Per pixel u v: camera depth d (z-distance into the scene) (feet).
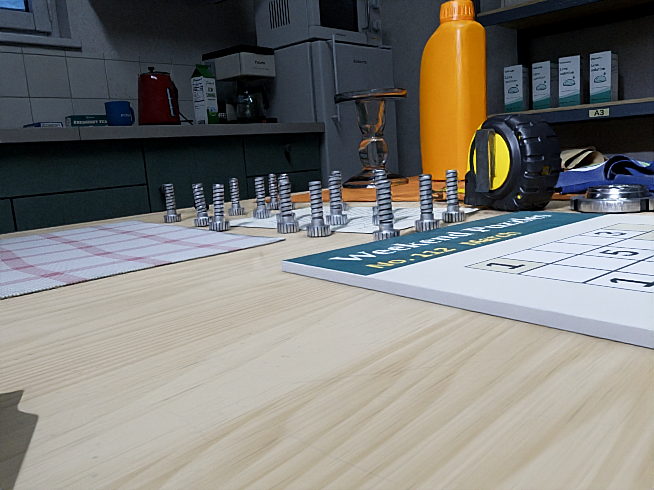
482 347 0.477
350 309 0.621
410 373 0.433
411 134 9.361
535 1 6.247
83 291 0.816
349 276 0.728
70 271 0.959
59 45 6.930
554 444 0.319
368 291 0.694
